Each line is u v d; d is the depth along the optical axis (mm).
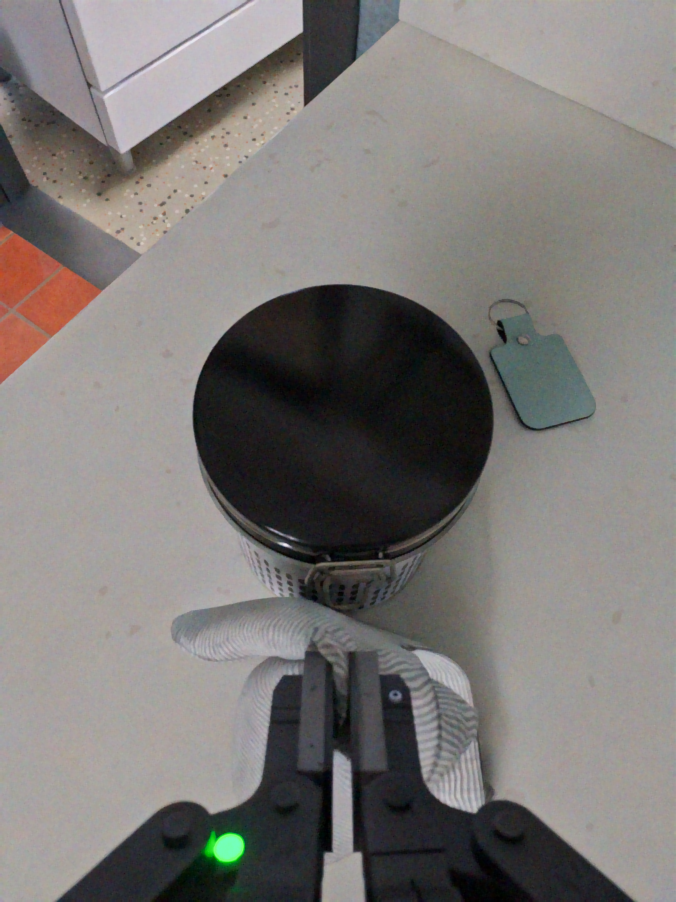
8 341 1404
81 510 347
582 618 330
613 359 395
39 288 1466
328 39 595
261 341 247
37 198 1568
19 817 288
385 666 173
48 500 349
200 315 401
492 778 299
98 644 319
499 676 317
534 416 368
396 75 497
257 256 421
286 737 139
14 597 328
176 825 113
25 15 1294
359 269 419
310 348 246
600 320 407
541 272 421
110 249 1509
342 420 233
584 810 294
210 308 404
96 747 300
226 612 215
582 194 451
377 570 218
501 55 494
